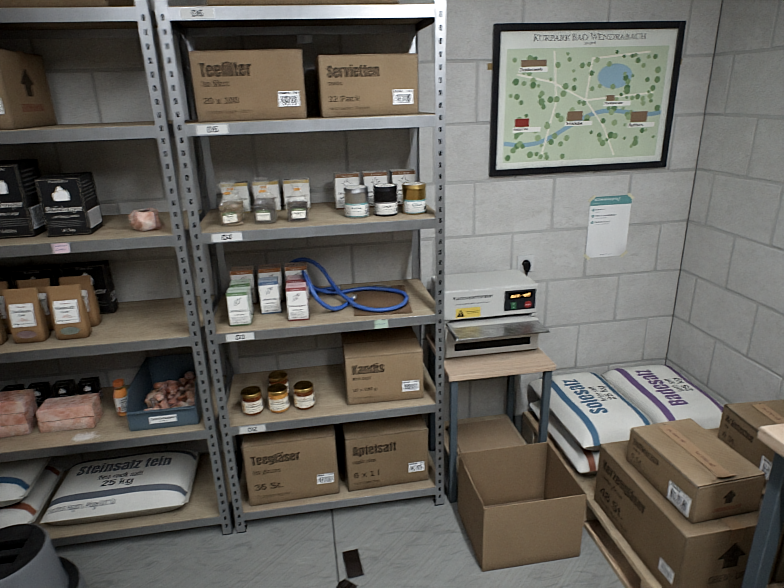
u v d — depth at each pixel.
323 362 2.641
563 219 2.594
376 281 2.548
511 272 2.522
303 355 2.613
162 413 2.147
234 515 2.297
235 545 2.268
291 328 2.065
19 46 2.023
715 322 2.574
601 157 2.509
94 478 2.354
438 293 2.110
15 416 2.117
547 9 2.273
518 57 2.305
